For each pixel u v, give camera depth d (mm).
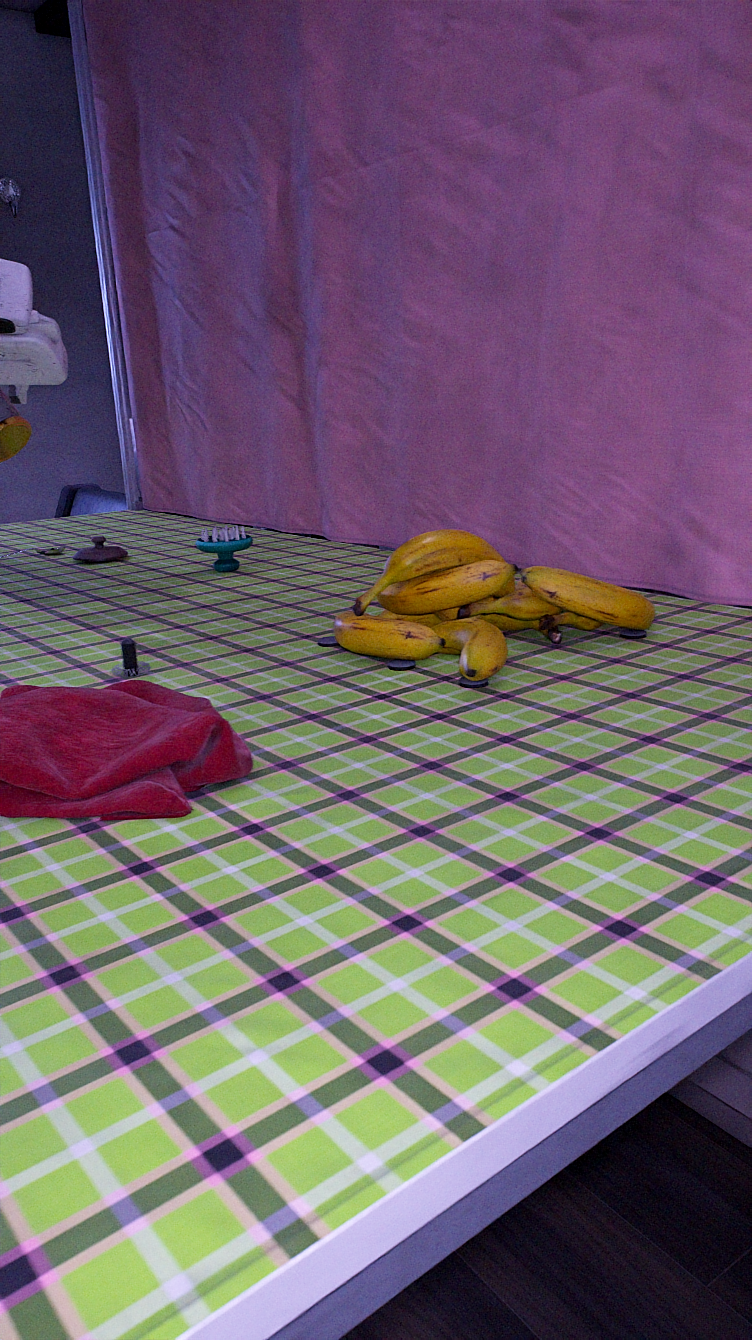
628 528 1141
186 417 1894
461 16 1188
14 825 590
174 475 1996
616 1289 1181
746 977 433
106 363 3557
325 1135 337
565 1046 376
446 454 1359
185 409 1891
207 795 621
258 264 1607
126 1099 359
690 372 1035
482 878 503
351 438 1512
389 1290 338
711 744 667
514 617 921
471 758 661
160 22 1680
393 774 640
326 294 1475
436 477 1383
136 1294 283
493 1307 1164
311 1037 388
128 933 467
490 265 1231
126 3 1760
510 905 477
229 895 498
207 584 1284
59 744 633
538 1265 1215
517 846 535
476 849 534
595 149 1070
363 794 611
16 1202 316
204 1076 369
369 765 657
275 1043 385
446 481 1370
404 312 1358
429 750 678
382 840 549
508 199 1184
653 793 594
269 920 473
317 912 478
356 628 890
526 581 899
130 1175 325
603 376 1121
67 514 2797
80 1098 361
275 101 1498
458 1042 381
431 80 1243
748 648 886
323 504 1608
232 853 542
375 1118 344
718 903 471
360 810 589
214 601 1180
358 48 1332
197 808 602
